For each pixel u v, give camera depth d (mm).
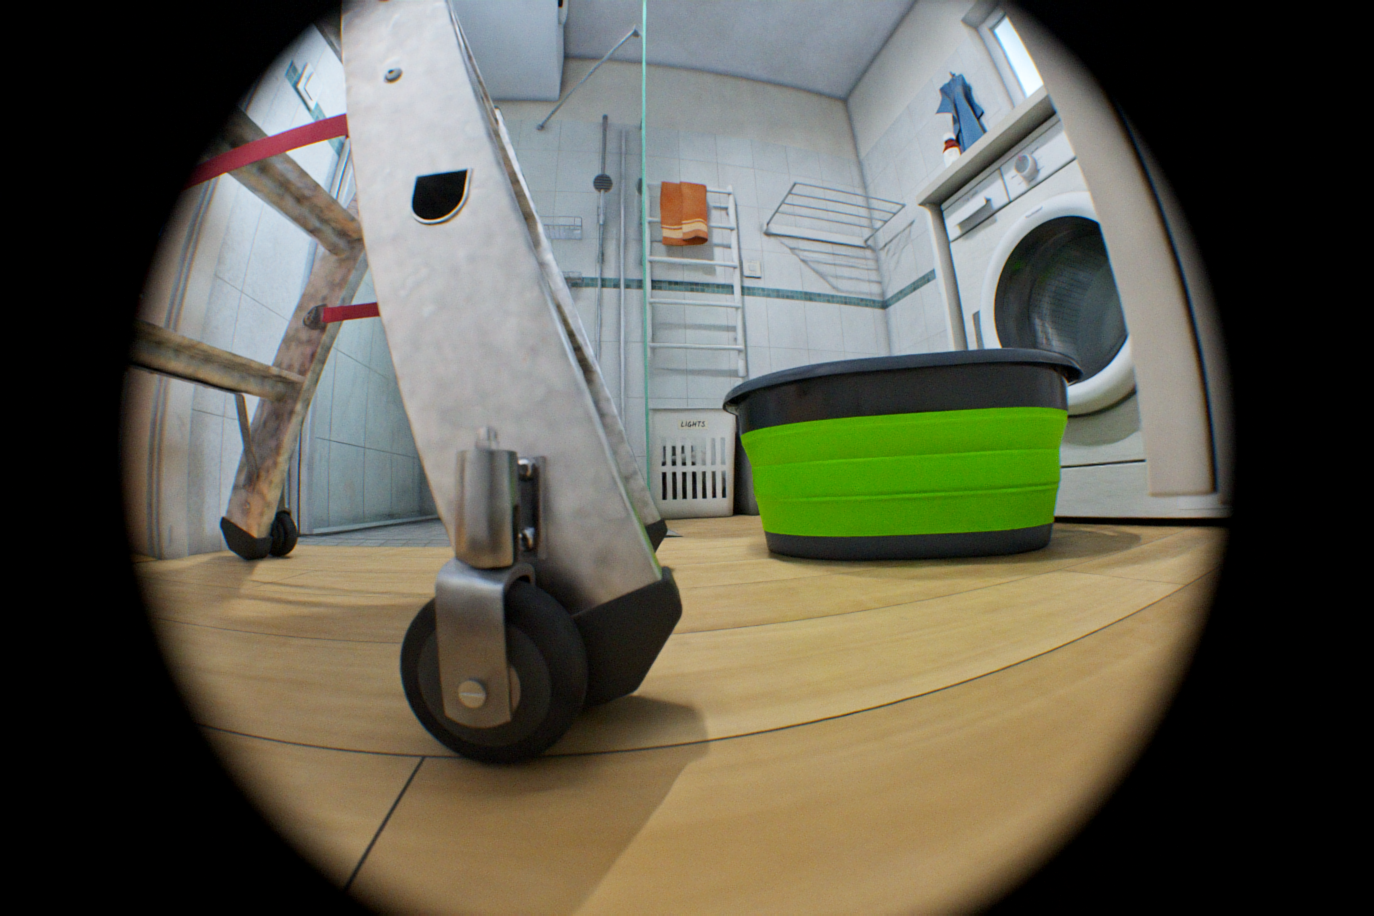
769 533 697
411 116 219
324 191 485
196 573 415
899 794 124
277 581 436
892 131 1942
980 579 414
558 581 198
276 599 359
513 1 1344
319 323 591
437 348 206
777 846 108
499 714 142
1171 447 76
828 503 593
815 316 2085
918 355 515
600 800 133
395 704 192
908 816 112
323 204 505
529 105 1922
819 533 606
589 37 1870
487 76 1727
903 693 200
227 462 641
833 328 2098
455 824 113
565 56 1980
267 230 702
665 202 1893
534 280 212
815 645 282
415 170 216
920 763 140
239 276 640
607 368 1868
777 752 161
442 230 212
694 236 1863
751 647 287
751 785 140
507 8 1374
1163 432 78
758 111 2168
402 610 369
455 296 209
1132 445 602
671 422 1576
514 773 147
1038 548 531
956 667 220
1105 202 86
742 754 162
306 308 596
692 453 1695
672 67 2101
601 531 202
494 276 211
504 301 210
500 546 159
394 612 361
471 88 223
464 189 232
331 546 783
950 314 1025
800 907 83
